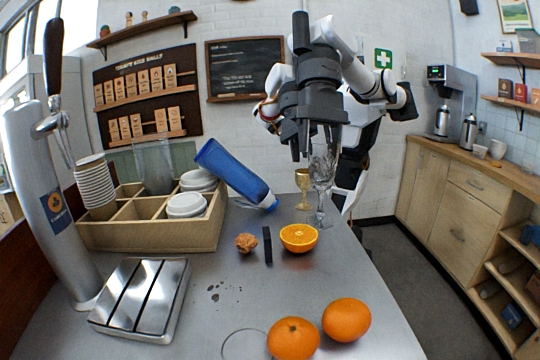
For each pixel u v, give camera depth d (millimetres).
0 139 1153
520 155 885
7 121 114
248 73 1373
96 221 381
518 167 885
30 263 216
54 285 266
